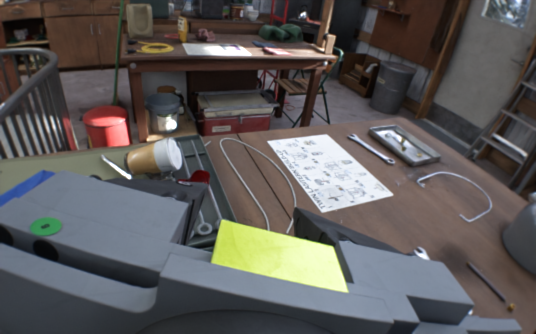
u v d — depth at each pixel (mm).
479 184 747
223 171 676
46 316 52
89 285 52
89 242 60
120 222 71
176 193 110
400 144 885
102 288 52
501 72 2458
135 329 51
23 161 620
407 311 67
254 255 57
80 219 66
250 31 2462
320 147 819
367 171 741
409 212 621
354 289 70
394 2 3387
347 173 723
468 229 590
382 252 91
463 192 707
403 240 549
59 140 1335
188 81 2682
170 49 1757
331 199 631
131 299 52
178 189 115
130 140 1978
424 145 867
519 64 2280
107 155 677
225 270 51
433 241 552
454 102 2987
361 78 3762
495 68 2507
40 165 616
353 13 4047
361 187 680
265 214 568
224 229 62
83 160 651
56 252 58
